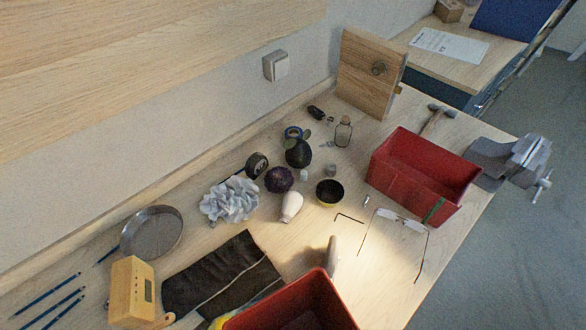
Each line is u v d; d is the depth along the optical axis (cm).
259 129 89.1
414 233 66.8
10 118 41.7
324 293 48.7
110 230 68.7
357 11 91.5
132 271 52.5
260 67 75.2
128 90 51.0
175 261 63.4
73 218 61.8
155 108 60.1
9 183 49.2
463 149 84.0
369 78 85.2
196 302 56.6
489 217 165.6
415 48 113.0
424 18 130.9
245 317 43.4
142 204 72.0
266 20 63.9
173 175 73.9
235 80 71.7
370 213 70.5
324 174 78.8
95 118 49.8
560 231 159.4
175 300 57.2
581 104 230.7
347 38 82.6
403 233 66.8
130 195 69.2
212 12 53.6
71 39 41.1
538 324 130.2
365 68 84.1
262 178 78.3
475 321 130.9
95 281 60.9
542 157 65.6
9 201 50.9
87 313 56.9
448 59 107.2
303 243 65.7
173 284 58.2
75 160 54.5
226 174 79.4
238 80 72.4
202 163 79.3
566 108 228.0
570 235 157.8
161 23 48.3
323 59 93.8
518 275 144.0
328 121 92.7
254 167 74.0
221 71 66.8
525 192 176.6
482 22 119.1
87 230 64.6
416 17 126.3
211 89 67.9
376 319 55.1
